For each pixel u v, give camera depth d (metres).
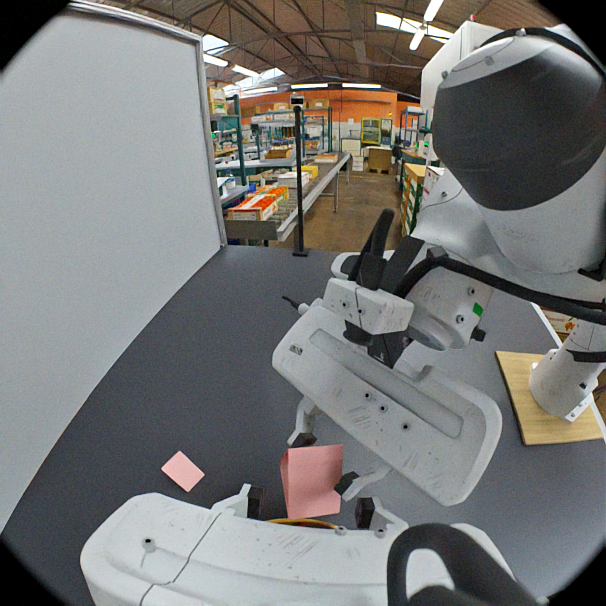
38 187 0.313
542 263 0.109
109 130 0.436
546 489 0.293
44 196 0.332
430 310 0.157
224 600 0.056
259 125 4.474
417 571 0.073
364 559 0.084
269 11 5.793
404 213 2.942
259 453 0.422
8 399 0.284
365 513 0.136
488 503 0.307
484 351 0.588
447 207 0.174
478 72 0.066
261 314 0.734
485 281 0.133
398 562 0.054
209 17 5.474
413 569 0.075
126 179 0.535
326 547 0.092
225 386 0.540
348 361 0.202
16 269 0.302
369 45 7.972
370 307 0.115
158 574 0.061
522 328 0.645
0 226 0.256
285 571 0.076
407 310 0.128
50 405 0.381
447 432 0.140
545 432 0.375
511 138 0.067
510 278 0.155
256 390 0.533
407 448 0.148
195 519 0.099
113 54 0.349
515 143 0.067
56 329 0.405
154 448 0.413
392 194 4.758
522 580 0.185
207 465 0.397
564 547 0.197
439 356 0.588
